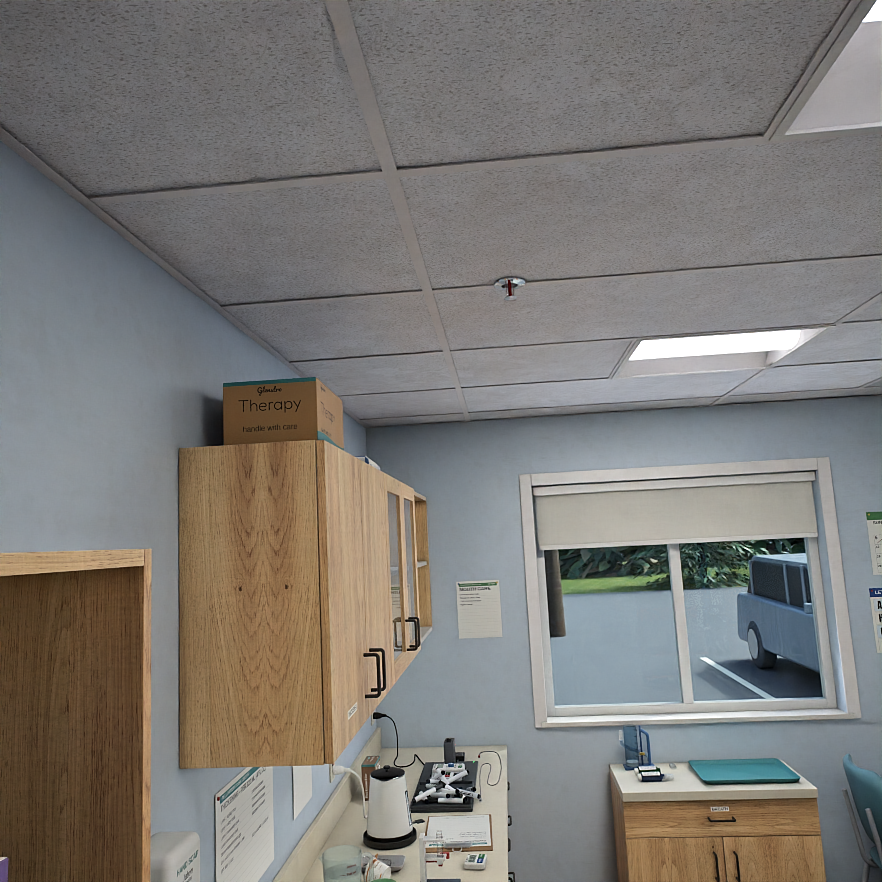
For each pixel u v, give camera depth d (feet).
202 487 5.308
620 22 3.017
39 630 2.685
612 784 11.609
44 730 2.634
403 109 3.545
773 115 3.758
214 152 3.844
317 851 8.062
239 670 5.110
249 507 5.258
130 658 2.641
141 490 4.783
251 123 3.600
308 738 5.007
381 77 3.294
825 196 4.715
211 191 4.218
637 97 3.543
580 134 3.845
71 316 4.109
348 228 4.842
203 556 5.240
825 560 12.106
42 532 3.732
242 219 4.634
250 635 5.135
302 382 5.688
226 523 5.257
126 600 2.671
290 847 7.375
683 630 12.364
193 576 5.227
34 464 3.702
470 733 12.137
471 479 12.694
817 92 3.793
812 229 5.234
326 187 4.276
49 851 2.576
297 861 7.333
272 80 3.279
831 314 7.394
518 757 12.020
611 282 6.126
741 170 4.315
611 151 3.997
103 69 3.148
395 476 12.818
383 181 4.239
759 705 12.103
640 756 11.526
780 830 10.331
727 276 6.121
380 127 3.656
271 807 6.850
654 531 12.414
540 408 11.887
